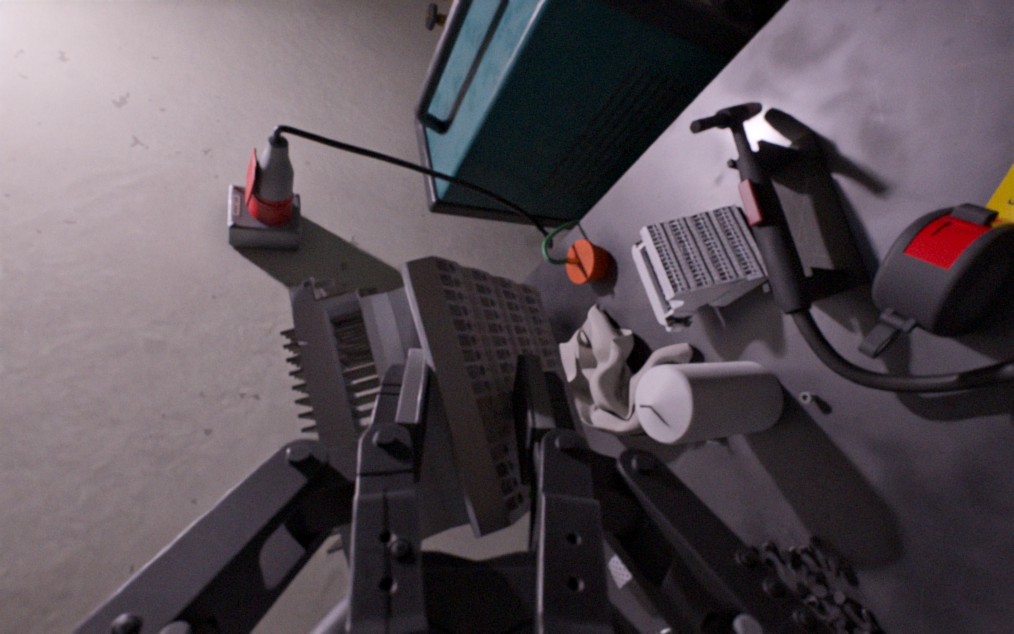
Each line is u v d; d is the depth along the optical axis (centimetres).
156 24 94.4
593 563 8.8
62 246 70.1
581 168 91.3
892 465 38.4
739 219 49.7
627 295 65.0
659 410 41.8
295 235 81.9
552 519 9.6
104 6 91.0
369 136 106.3
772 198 41.3
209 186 84.3
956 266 29.1
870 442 39.8
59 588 54.7
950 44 35.8
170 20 96.3
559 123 79.8
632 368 63.9
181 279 75.4
